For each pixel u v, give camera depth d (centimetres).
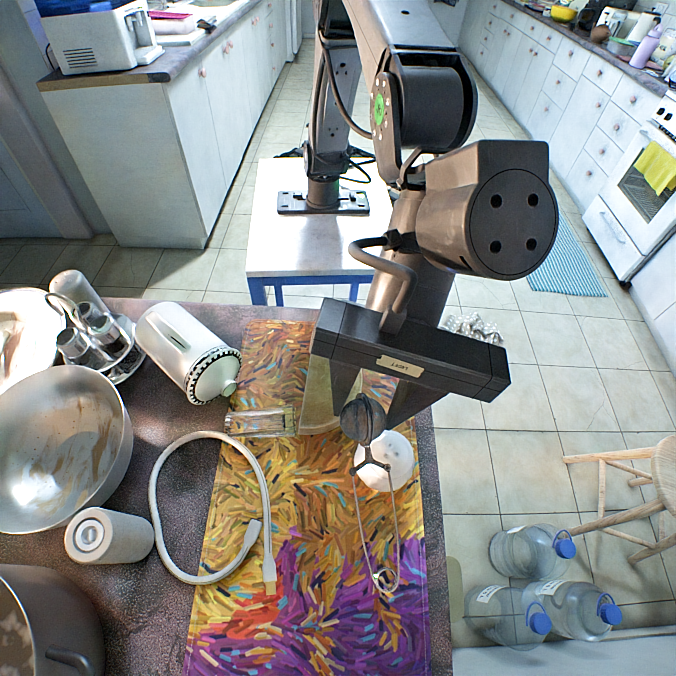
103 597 29.9
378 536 34.0
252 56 233.4
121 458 32.0
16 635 26.9
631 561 102.8
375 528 34.4
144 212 170.6
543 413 138.1
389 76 20.7
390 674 27.0
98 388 38.4
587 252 200.1
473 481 122.4
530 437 132.1
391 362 20.3
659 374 149.8
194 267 181.9
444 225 17.8
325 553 33.0
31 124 140.3
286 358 45.9
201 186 167.1
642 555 98.1
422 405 27.3
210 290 172.7
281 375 44.5
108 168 149.6
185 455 38.6
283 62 360.2
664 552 105.2
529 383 146.3
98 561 24.4
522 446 130.0
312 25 457.4
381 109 22.4
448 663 27.7
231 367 39.4
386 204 69.9
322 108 46.6
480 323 160.9
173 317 40.5
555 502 117.5
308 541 33.6
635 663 65.9
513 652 84.2
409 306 24.4
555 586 88.7
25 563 30.9
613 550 106.9
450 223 17.2
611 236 184.1
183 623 29.2
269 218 66.2
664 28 190.0
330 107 46.1
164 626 28.9
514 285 180.5
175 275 178.4
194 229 179.0
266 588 30.3
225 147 196.8
